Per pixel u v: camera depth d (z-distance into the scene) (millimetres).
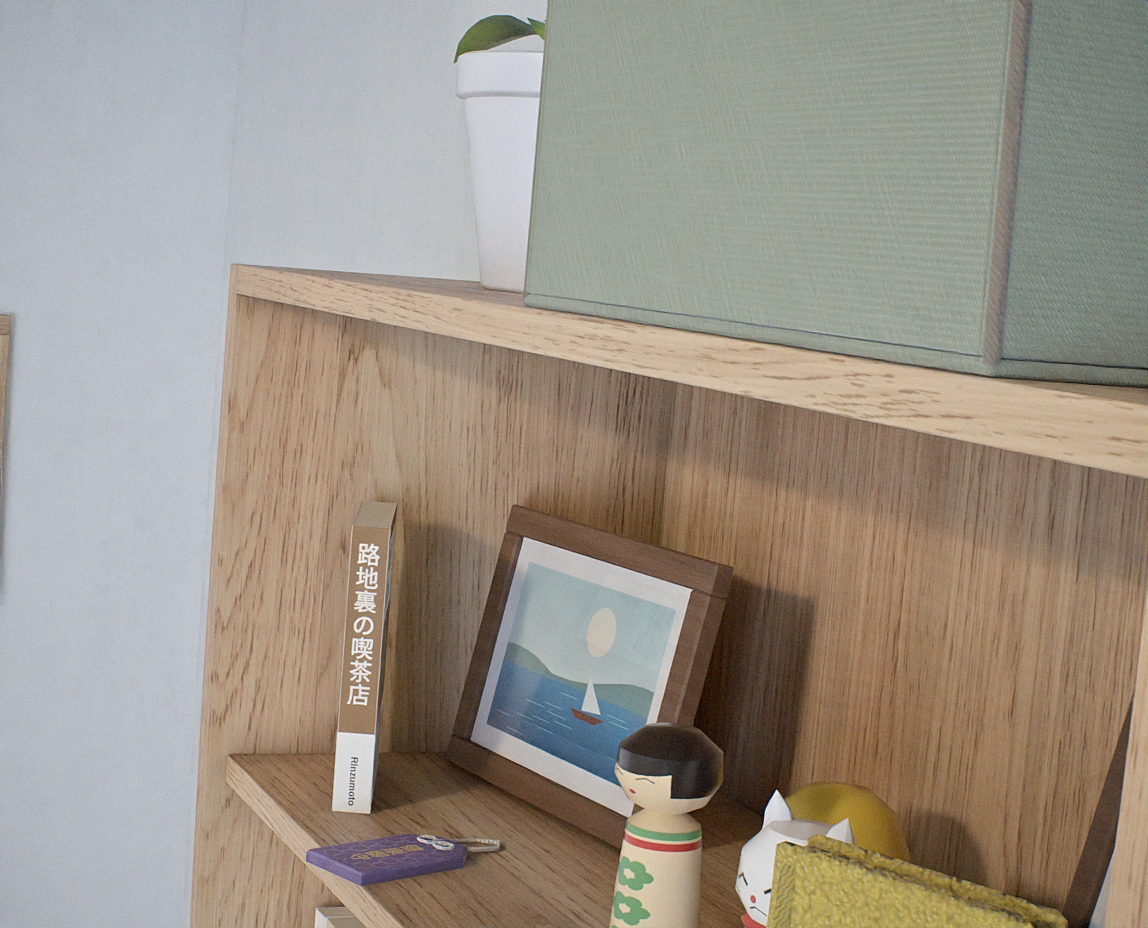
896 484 1034
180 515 2290
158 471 2274
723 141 646
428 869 984
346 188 1888
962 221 527
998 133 514
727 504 1192
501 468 1221
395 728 1214
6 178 2171
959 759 974
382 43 1813
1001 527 952
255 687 1178
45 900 2279
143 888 2322
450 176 1647
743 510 1175
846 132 580
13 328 2193
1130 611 865
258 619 1174
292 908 1202
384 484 1194
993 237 514
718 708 1192
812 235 595
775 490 1143
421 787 1141
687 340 653
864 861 697
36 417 2214
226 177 2265
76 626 2258
